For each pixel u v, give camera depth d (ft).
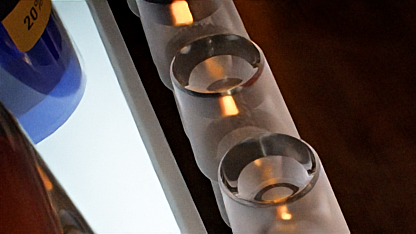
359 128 1.522
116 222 1.127
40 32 1.052
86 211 1.141
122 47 1.335
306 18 1.658
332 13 1.657
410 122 1.517
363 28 1.631
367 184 1.466
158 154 1.162
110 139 1.183
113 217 1.122
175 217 1.136
